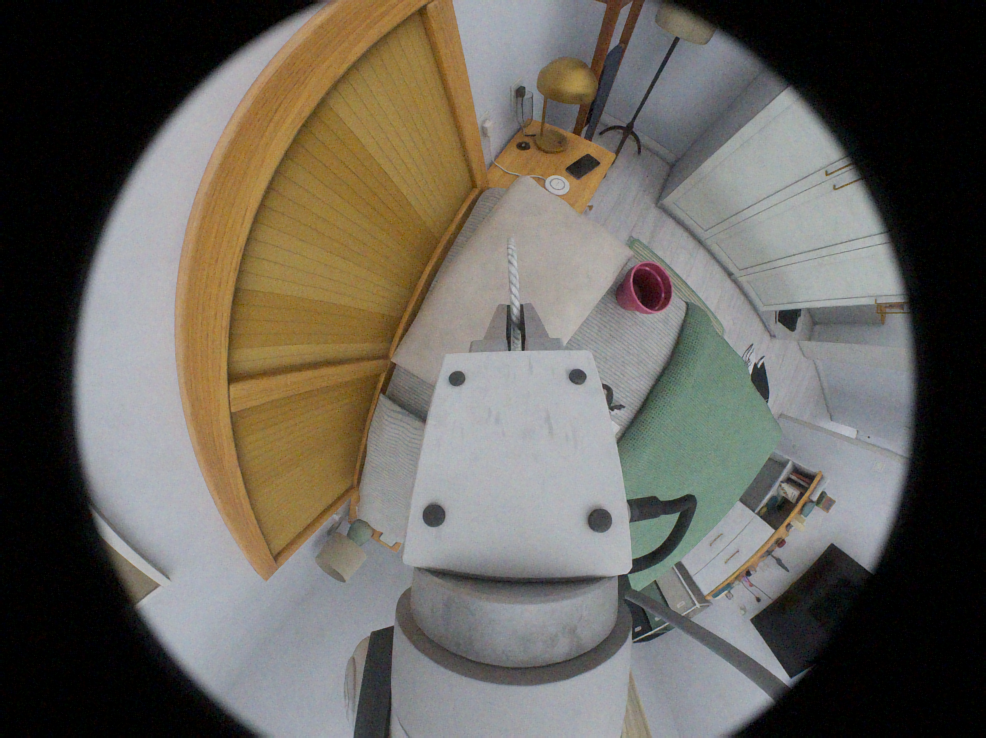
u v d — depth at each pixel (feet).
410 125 0.650
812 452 2.042
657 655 2.646
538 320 0.345
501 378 0.223
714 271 3.086
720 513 2.105
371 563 3.673
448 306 1.421
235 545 0.753
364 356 1.781
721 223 2.094
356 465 2.638
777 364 3.210
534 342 0.291
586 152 1.498
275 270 0.616
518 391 0.211
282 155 0.293
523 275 1.361
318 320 1.062
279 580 1.371
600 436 0.172
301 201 0.526
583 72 0.542
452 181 1.349
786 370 3.165
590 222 1.225
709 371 1.670
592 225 1.200
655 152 2.476
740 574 2.209
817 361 2.623
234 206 0.268
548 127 1.441
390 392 2.142
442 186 1.301
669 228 3.047
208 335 0.396
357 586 2.970
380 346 1.965
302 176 0.445
